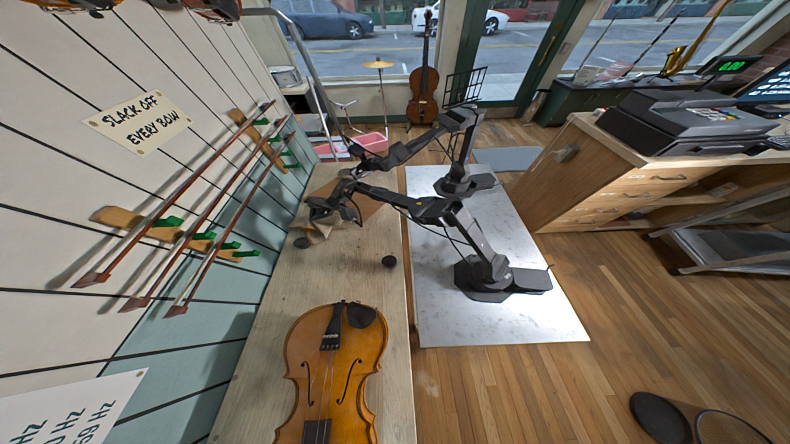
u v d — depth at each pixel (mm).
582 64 2291
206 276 396
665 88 2333
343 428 313
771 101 876
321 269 580
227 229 416
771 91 832
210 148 426
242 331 468
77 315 238
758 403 939
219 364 406
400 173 2169
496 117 3019
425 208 472
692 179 930
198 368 366
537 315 584
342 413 324
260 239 552
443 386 997
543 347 1098
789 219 1547
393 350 446
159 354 312
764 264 1187
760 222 1544
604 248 1508
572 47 2247
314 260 600
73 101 248
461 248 739
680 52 2186
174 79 366
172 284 337
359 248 625
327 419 305
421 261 706
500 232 785
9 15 211
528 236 770
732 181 1161
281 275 569
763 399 948
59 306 226
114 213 265
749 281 1324
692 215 1339
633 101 825
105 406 252
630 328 1153
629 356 1066
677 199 1193
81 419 233
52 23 237
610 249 1501
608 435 879
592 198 1048
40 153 222
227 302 437
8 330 196
